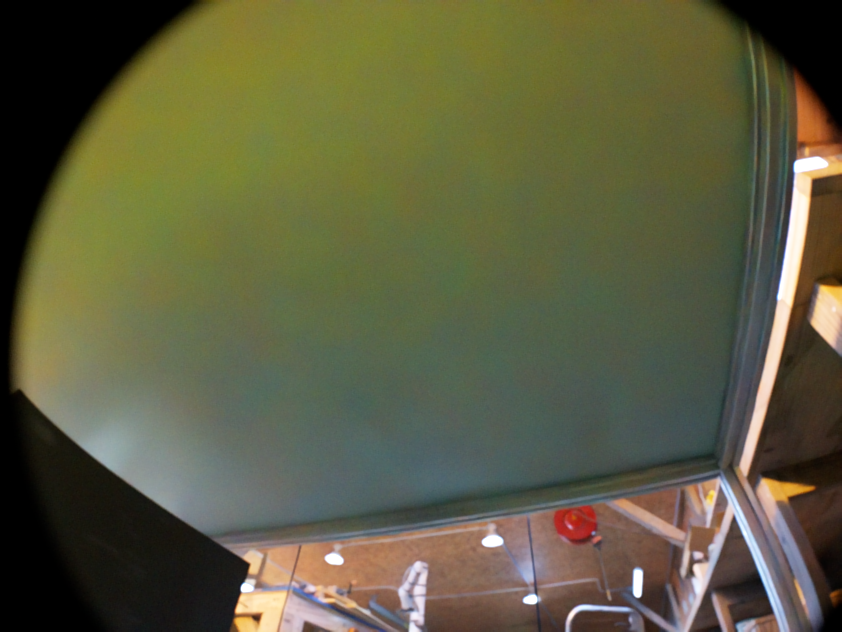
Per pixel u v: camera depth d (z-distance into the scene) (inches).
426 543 200.98
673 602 236.97
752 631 44.28
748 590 63.16
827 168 19.81
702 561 122.04
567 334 26.13
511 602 266.92
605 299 24.24
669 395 29.89
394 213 20.89
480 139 18.35
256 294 24.41
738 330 24.81
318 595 77.66
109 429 34.71
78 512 13.53
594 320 25.32
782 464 38.85
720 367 27.84
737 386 26.92
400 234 21.68
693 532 82.45
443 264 22.86
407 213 20.88
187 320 25.82
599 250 22.07
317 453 35.82
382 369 28.58
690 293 23.75
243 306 25.03
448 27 15.22
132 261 22.70
